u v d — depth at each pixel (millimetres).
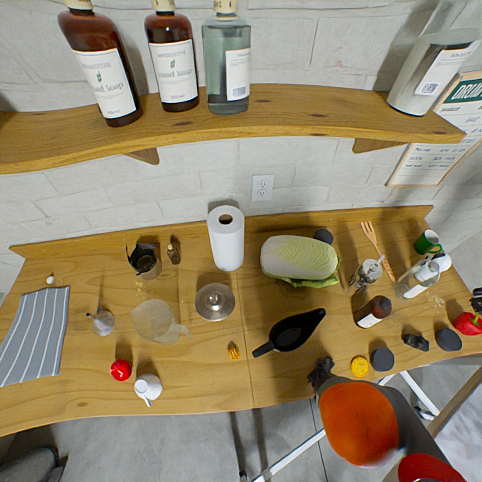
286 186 783
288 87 459
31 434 1168
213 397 620
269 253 750
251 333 733
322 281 816
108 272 843
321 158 687
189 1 331
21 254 834
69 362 646
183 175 683
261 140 615
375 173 759
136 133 346
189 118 367
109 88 300
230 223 684
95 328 690
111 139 340
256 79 465
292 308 780
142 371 652
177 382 641
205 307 705
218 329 739
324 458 1121
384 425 288
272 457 1128
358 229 968
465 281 1419
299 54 421
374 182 799
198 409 598
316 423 1230
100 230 827
